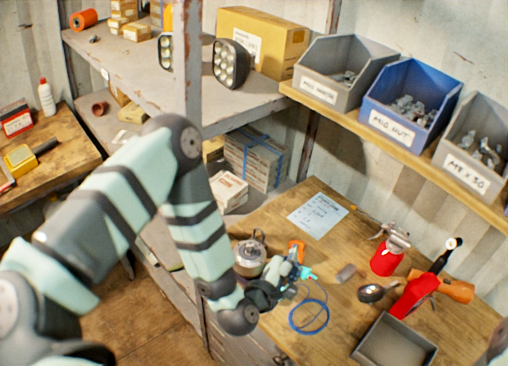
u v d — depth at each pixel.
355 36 0.644
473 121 0.522
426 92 0.578
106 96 1.434
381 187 0.809
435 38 0.532
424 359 0.538
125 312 1.506
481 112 0.500
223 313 0.473
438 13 0.499
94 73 1.491
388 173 0.774
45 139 1.151
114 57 0.865
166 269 1.192
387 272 0.699
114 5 1.131
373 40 0.679
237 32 0.798
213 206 0.454
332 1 0.665
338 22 0.686
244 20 0.758
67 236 0.266
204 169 0.445
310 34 0.777
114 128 1.227
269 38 0.722
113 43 0.971
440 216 0.721
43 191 0.978
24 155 0.996
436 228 0.738
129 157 0.347
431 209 0.744
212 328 1.005
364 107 0.510
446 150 0.427
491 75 0.493
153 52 0.894
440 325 0.602
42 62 1.245
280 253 0.755
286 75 0.760
